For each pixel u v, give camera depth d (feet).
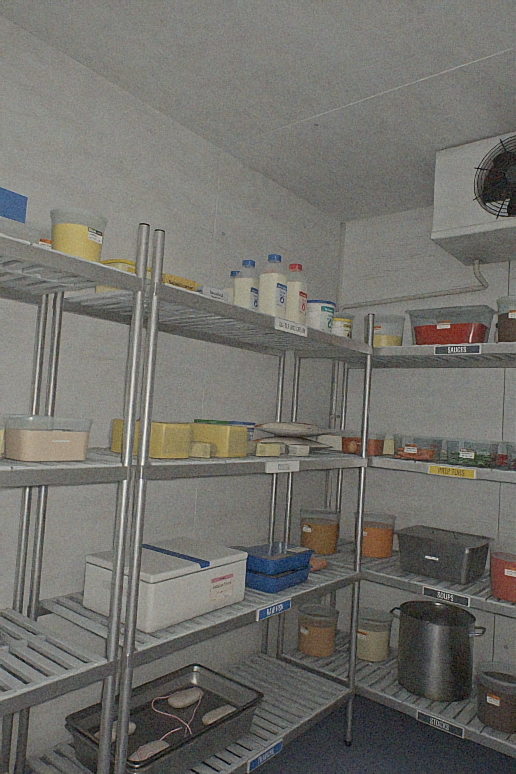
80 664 4.024
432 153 7.065
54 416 5.530
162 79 5.863
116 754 4.260
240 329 6.344
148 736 5.369
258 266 7.960
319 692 6.839
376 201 8.689
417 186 8.056
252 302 6.196
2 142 5.078
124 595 4.840
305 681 7.130
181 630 4.775
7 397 5.157
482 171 6.646
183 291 4.654
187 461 4.801
